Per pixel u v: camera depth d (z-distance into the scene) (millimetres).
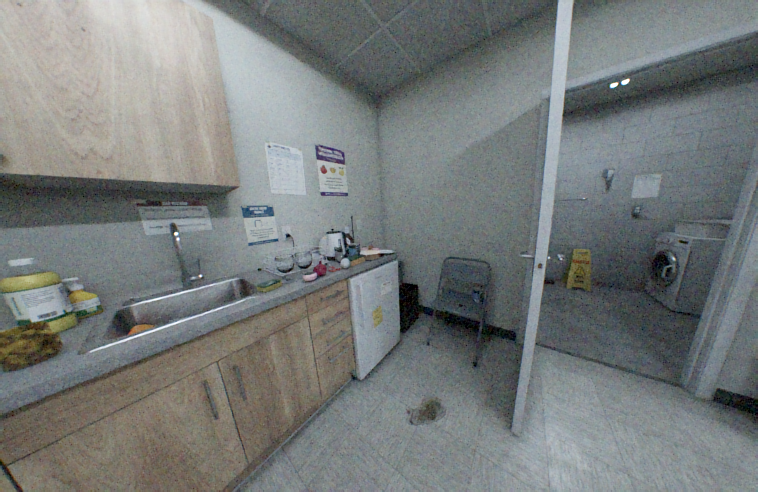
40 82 499
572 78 1179
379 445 971
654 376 1238
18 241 631
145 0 628
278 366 879
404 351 1655
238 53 1090
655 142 2160
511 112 1408
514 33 1306
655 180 2210
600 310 2074
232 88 1085
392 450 946
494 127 1494
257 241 1266
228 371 718
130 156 637
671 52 933
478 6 1162
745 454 817
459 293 1783
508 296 1662
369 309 1342
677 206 2146
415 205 2071
